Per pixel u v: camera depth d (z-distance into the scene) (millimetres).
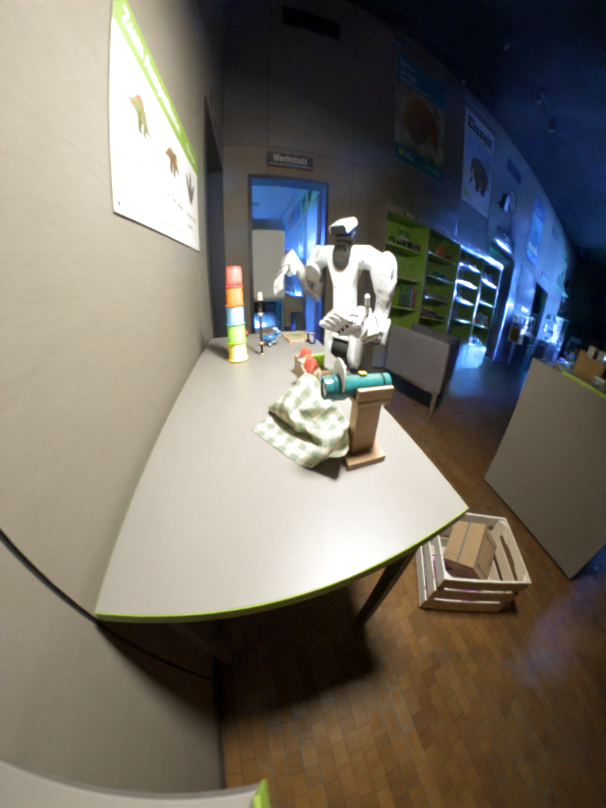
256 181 1931
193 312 914
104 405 281
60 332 176
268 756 358
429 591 687
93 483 233
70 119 105
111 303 296
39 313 137
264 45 1108
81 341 220
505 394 2725
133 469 360
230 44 1022
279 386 708
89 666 129
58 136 98
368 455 431
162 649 301
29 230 101
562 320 7055
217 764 295
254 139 1643
